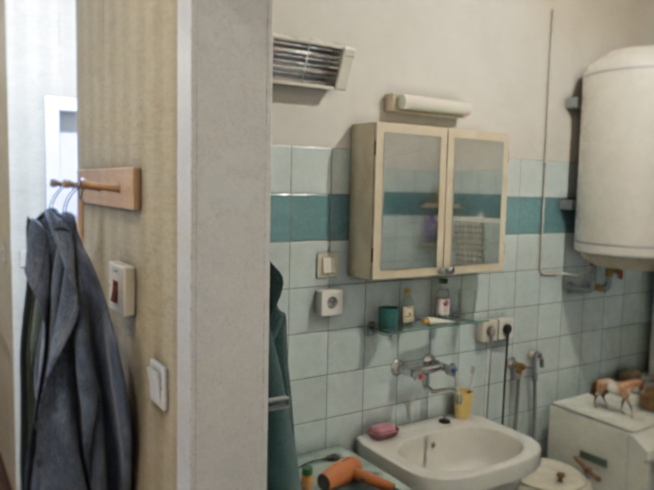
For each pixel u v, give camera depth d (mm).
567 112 2679
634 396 2767
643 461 2334
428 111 2180
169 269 1143
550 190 2663
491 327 2468
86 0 1618
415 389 2353
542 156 2619
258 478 1123
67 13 3105
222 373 1069
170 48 1105
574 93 2693
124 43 1342
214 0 1007
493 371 2570
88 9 1603
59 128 3254
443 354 2414
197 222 1023
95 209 1602
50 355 1244
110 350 1283
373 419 2258
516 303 2610
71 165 3300
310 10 1984
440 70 2287
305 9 1975
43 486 1260
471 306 2472
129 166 1337
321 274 2078
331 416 2159
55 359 1237
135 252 1319
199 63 1002
